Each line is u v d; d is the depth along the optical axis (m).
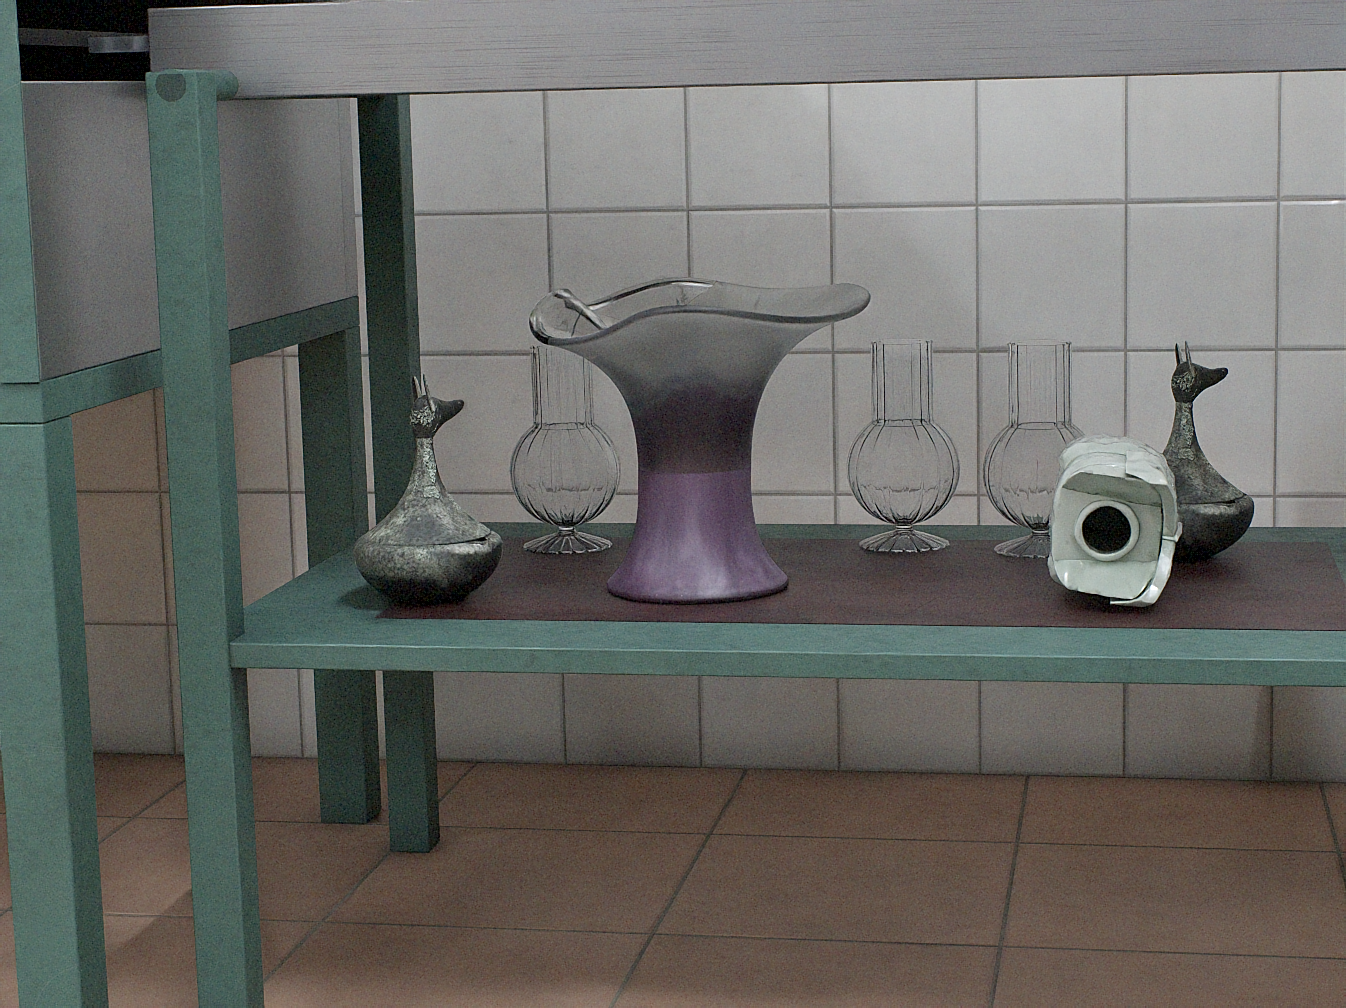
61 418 1.819
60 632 1.817
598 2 1.878
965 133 2.566
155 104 1.838
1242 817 2.492
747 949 2.145
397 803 2.440
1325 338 2.535
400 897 2.309
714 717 2.714
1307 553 2.143
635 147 2.630
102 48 1.980
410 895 2.314
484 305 2.686
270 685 2.801
